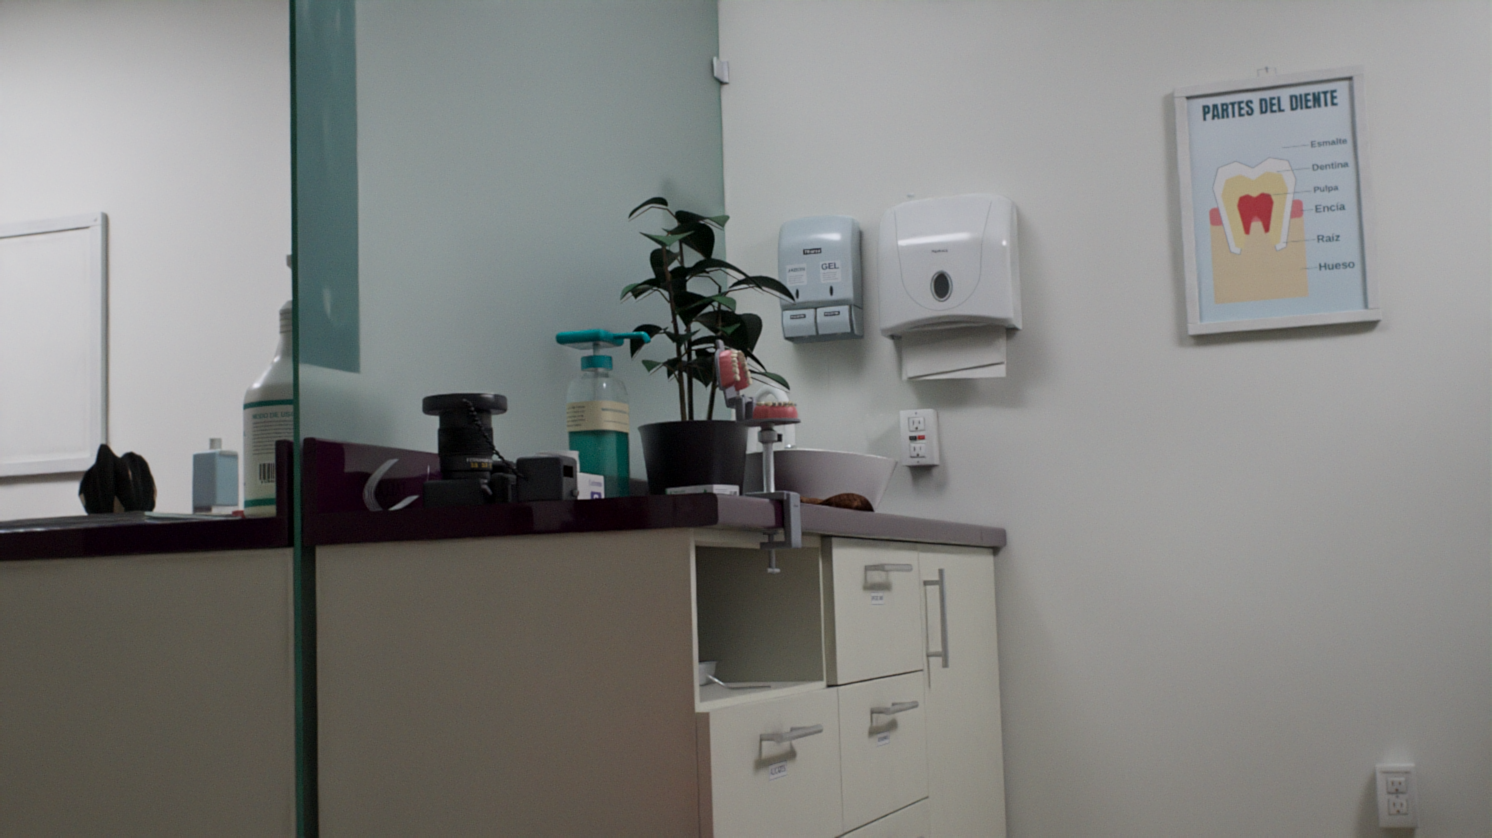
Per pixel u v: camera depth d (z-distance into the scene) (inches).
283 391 100.94
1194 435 143.45
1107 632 144.46
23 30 186.33
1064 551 146.14
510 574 90.74
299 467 94.88
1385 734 136.90
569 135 129.00
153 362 177.51
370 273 102.68
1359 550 138.60
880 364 152.61
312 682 94.64
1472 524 136.05
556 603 89.76
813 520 100.41
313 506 94.25
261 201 174.82
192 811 95.87
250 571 95.88
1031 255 149.04
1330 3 142.66
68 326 180.74
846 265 150.88
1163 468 144.05
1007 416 148.61
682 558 87.71
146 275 178.64
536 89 124.45
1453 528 136.48
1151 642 143.25
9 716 100.36
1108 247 146.96
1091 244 147.44
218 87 177.60
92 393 178.70
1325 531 139.54
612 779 87.99
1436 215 138.71
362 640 93.27
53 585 100.08
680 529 87.87
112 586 98.76
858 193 154.51
